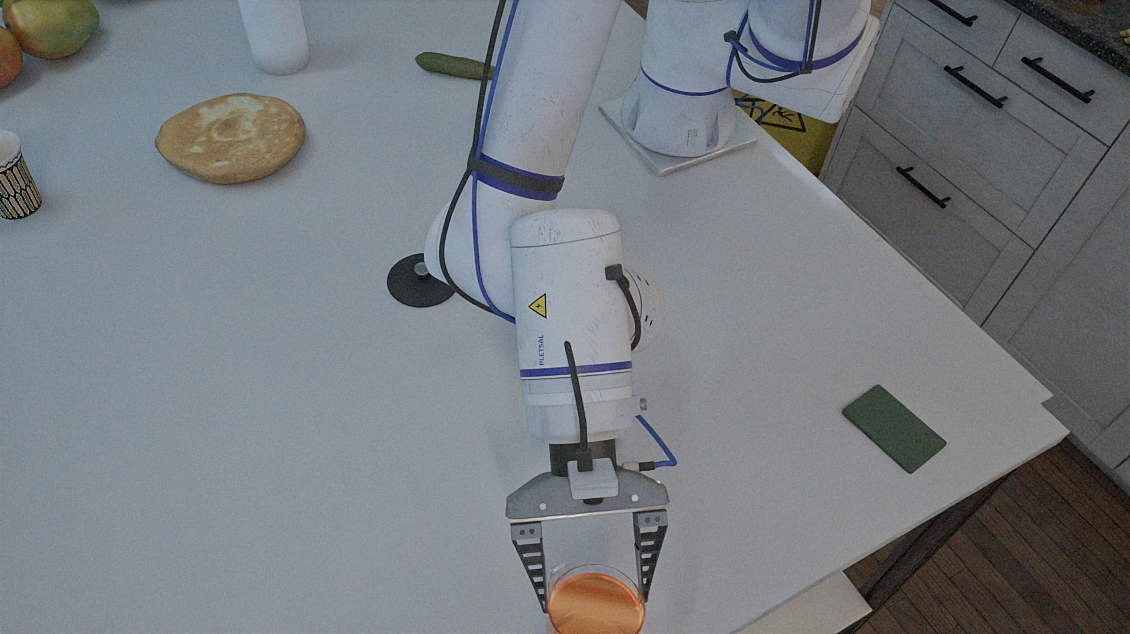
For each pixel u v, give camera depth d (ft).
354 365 3.477
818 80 3.717
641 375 3.525
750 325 3.741
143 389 3.343
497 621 2.814
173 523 2.980
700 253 4.025
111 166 4.201
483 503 3.096
